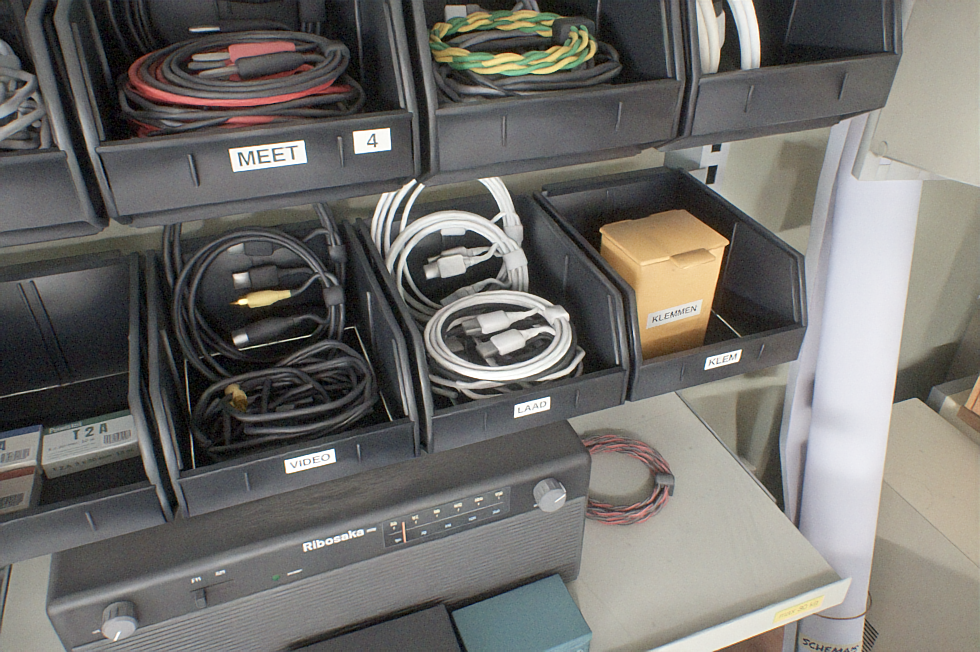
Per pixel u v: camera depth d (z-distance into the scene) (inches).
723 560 25.81
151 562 18.58
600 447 29.74
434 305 25.48
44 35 12.66
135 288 20.35
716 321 26.46
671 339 23.82
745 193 36.21
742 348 22.31
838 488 36.53
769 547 26.29
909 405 44.05
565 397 20.70
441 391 21.24
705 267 22.68
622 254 22.21
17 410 22.18
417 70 15.51
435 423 19.46
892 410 43.66
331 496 20.36
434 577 21.88
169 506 17.84
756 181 36.05
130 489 17.15
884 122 25.06
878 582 41.10
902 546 38.96
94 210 13.73
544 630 21.81
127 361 23.54
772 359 23.12
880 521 40.04
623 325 20.73
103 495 17.00
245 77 14.51
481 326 21.48
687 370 21.95
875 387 34.92
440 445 19.97
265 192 14.61
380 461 19.49
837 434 35.94
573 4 20.38
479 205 24.99
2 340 21.78
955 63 21.53
